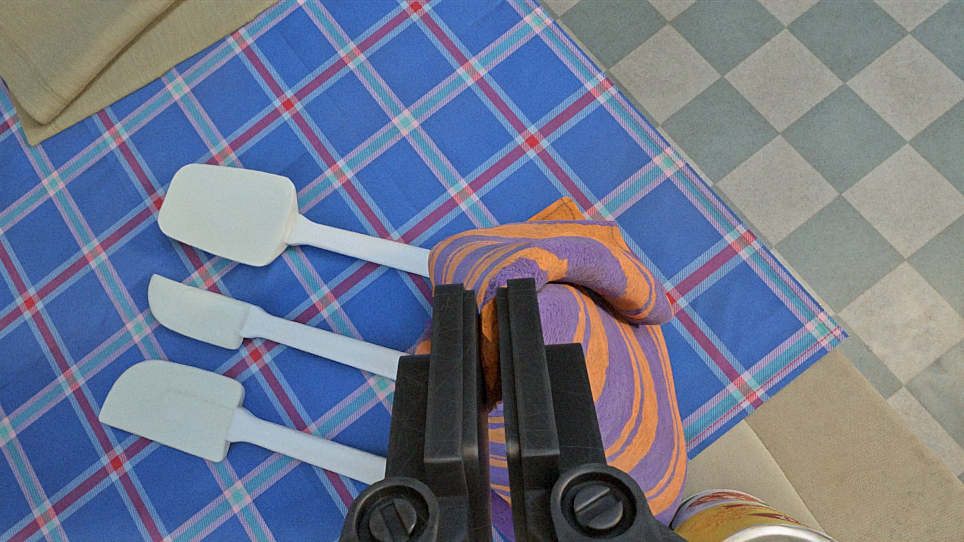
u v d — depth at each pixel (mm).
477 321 116
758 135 1276
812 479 346
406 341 392
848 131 1252
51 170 454
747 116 1287
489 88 418
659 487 283
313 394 393
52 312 431
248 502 386
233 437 386
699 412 360
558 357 107
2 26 473
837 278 1200
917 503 337
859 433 347
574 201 395
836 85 1274
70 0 469
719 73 1313
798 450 350
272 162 430
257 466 389
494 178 405
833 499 343
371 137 423
